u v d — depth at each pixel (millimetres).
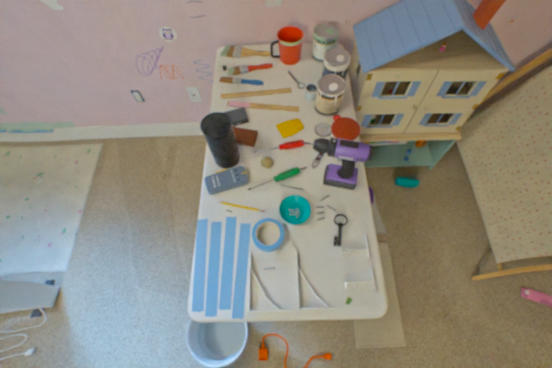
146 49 1448
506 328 1467
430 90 1289
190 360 1438
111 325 1515
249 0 1244
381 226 1731
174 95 1741
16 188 1907
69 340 1486
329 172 998
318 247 934
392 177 1880
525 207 1400
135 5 1242
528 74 1635
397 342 1446
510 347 1432
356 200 1006
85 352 1459
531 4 1311
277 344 1465
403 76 1217
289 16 1315
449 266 1617
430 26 1080
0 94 1712
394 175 1886
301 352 1446
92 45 1411
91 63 1506
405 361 1412
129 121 1942
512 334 1456
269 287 882
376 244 935
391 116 1626
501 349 1427
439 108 1395
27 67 1533
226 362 1236
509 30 1393
